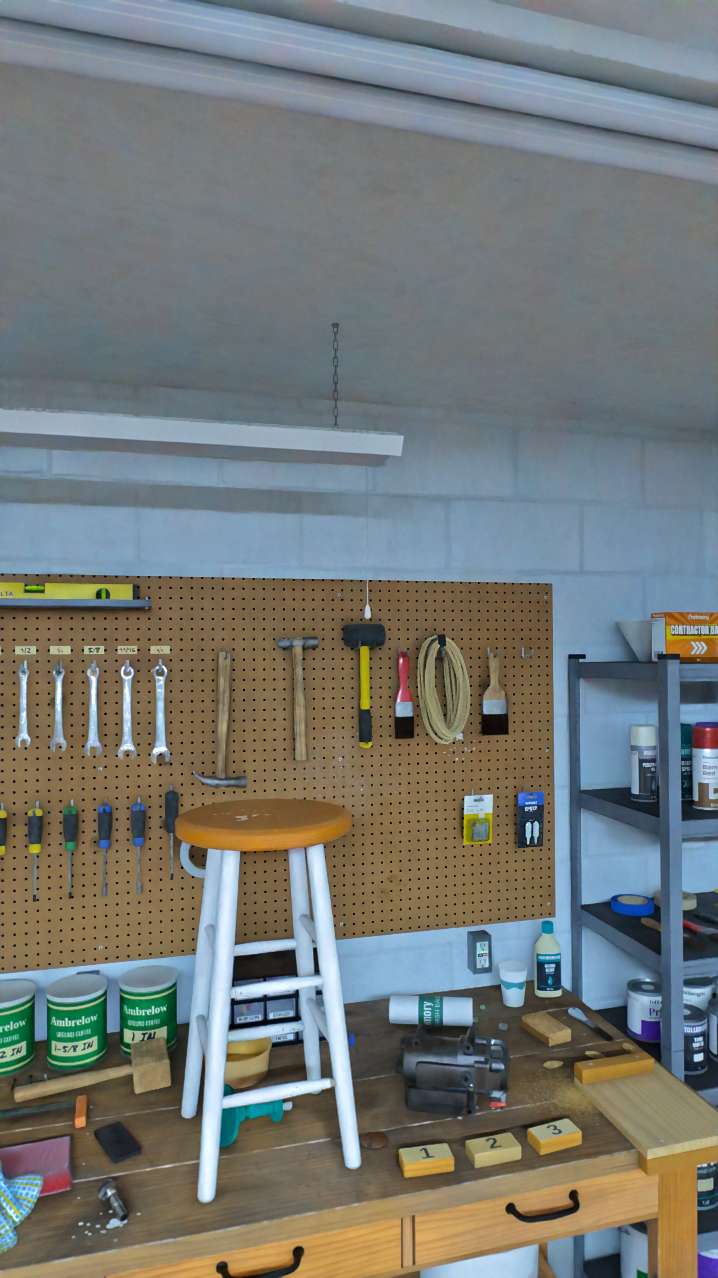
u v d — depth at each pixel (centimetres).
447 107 87.2
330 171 110.2
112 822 191.8
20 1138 149.5
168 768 195.4
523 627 221.1
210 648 198.6
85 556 193.2
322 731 205.7
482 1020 197.1
